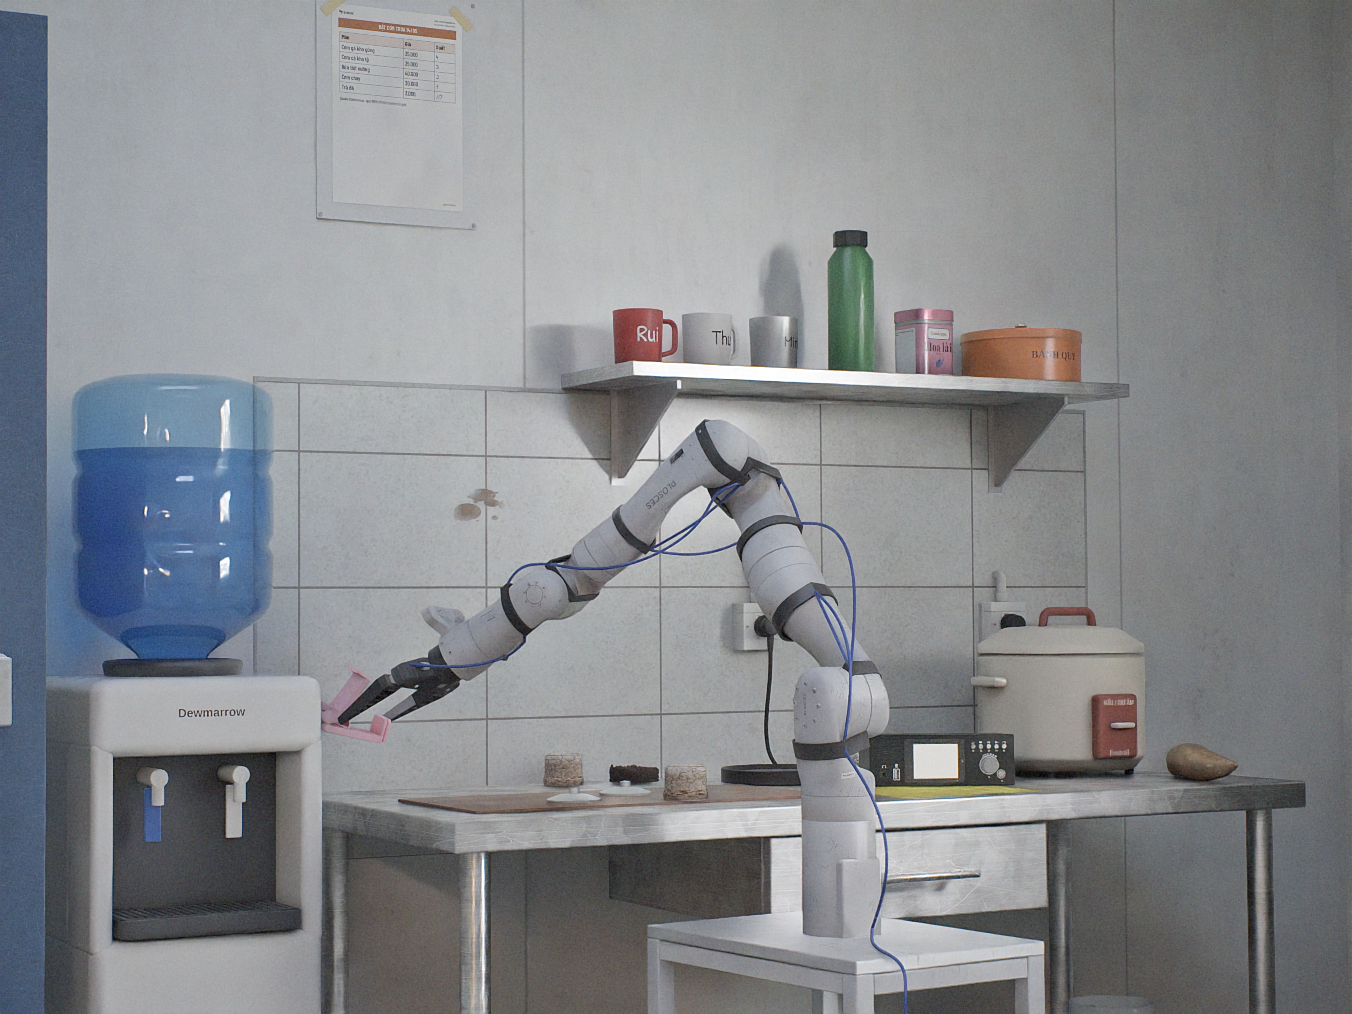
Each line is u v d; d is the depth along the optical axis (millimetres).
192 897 3358
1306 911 4605
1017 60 4370
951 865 3543
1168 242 4513
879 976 2915
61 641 3540
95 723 3202
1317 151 4689
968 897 3554
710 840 3544
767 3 4133
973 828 3563
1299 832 4605
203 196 3664
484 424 3859
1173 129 4529
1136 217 4481
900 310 4234
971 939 3083
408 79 3818
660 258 4019
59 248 3560
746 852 3456
